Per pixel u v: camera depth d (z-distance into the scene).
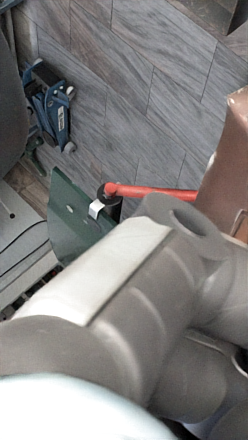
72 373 0.074
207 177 0.606
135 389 0.085
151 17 2.165
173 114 2.480
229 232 0.612
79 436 0.059
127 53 2.439
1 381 0.067
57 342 0.077
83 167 3.599
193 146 2.525
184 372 0.147
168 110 2.489
